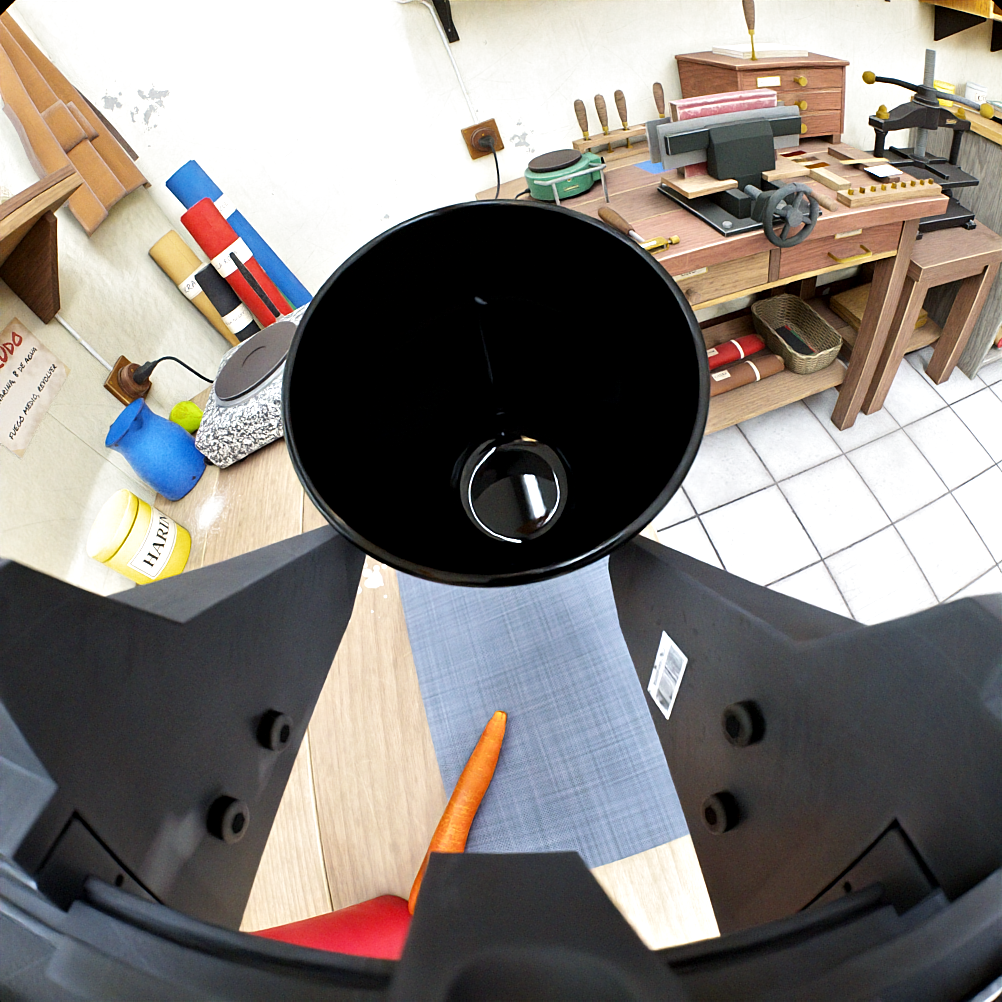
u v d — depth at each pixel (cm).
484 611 38.1
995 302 93.0
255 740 5.3
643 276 7.8
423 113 84.1
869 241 71.4
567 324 11.4
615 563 9.6
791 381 123.6
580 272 9.2
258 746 5.4
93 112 49.5
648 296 8.1
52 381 48.5
